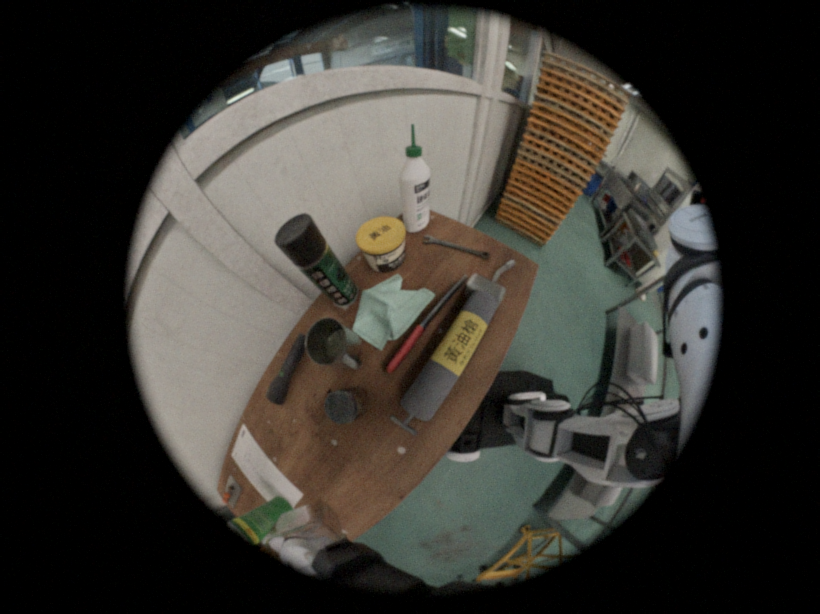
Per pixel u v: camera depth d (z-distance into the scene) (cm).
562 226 164.9
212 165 6.7
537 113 54.5
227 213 13.2
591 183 193.3
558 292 126.1
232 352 22.4
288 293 30.8
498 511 55.7
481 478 71.3
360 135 24.6
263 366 32.4
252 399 25.1
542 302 122.3
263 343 30.6
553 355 104.4
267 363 33.6
